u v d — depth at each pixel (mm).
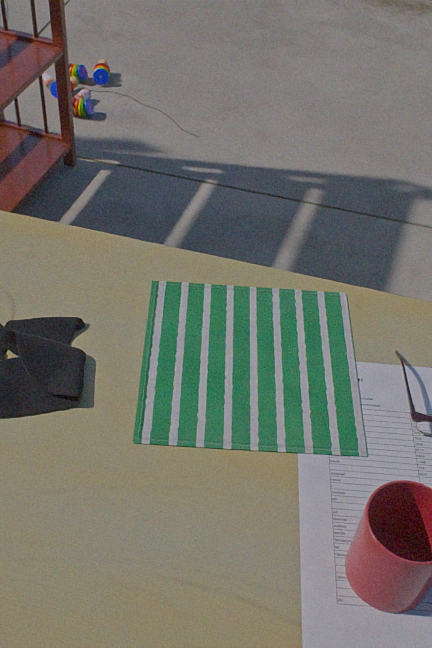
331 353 917
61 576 710
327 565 732
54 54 2106
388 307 979
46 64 2070
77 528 744
